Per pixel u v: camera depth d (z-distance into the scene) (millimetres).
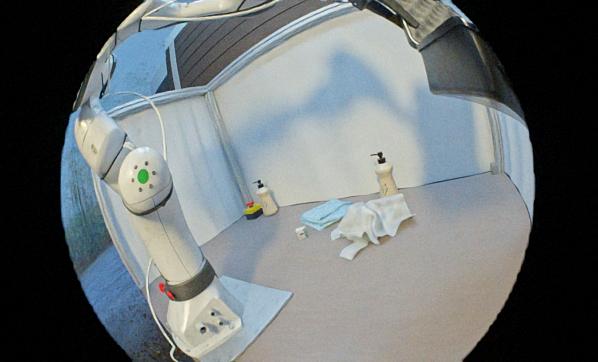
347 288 386
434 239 397
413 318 238
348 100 731
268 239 760
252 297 440
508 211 265
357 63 649
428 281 296
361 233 491
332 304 357
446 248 346
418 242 420
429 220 475
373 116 707
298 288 442
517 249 139
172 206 301
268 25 798
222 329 330
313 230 706
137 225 261
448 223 417
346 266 459
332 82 728
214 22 913
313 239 646
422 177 683
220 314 337
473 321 131
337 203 776
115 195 583
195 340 279
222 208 1060
